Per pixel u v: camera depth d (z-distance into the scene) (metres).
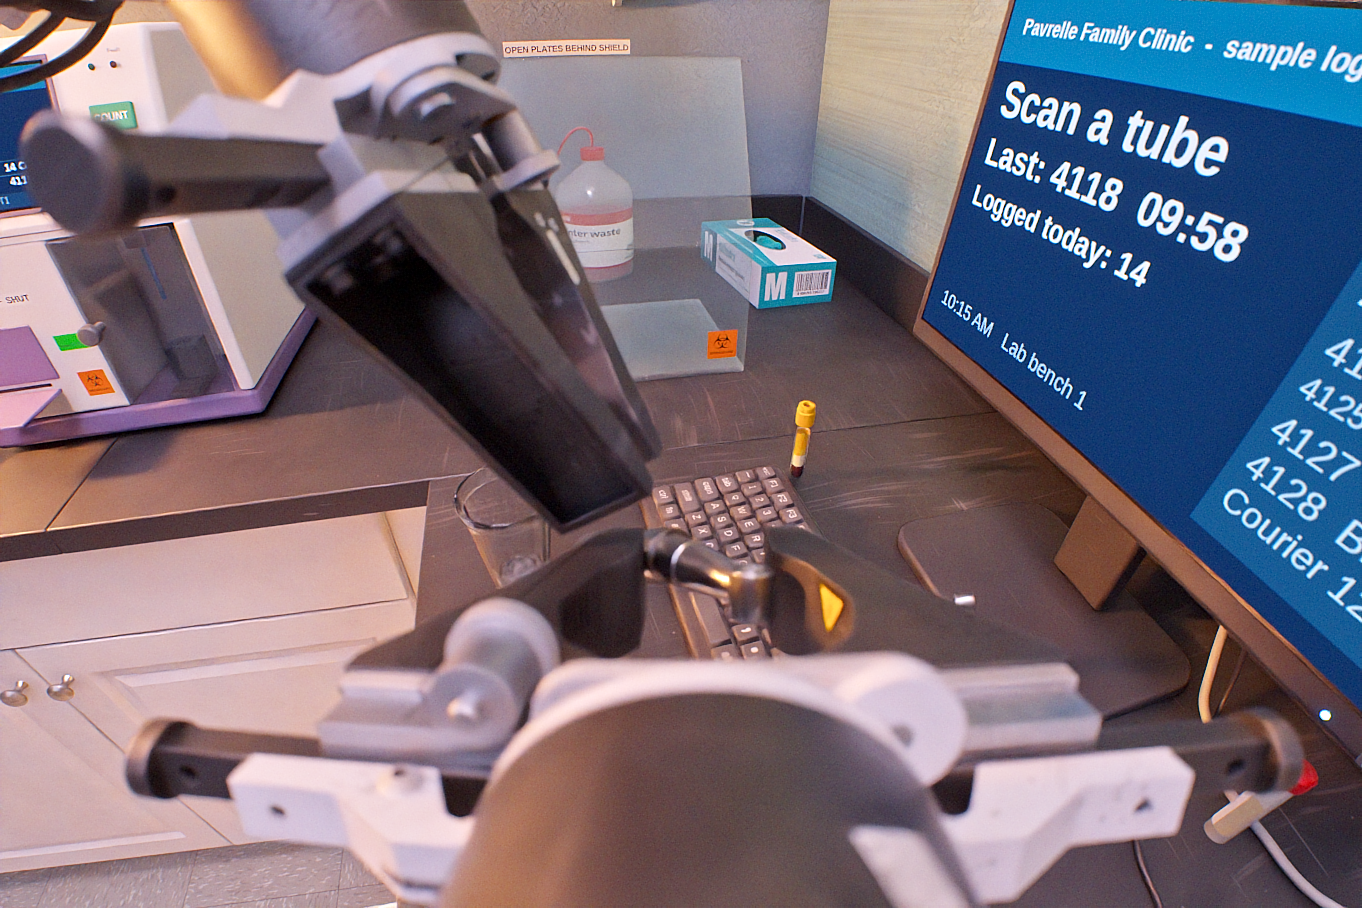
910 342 0.852
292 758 0.083
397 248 0.098
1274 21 0.249
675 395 0.722
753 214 1.138
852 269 1.007
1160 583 0.500
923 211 0.818
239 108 0.076
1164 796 0.075
